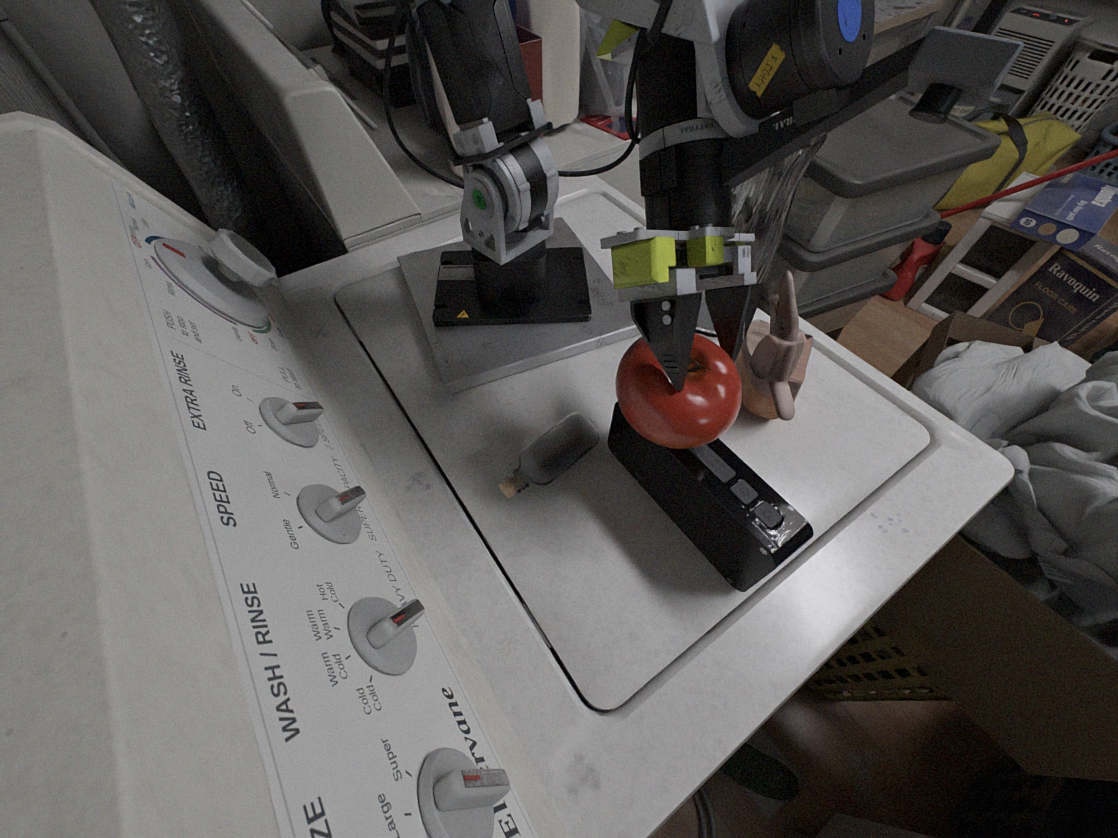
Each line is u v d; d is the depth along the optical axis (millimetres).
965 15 2529
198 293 393
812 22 201
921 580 604
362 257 621
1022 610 513
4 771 142
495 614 361
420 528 402
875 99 239
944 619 604
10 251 290
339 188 584
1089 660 481
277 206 1263
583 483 424
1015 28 2420
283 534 272
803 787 1019
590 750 312
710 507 339
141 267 359
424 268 577
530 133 404
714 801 1006
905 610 651
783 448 445
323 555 287
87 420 222
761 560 317
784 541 309
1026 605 507
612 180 835
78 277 292
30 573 177
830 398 479
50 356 241
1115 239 2140
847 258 1075
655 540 393
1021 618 519
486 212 432
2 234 300
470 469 434
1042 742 572
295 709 201
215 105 1055
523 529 399
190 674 178
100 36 900
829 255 1045
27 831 135
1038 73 2427
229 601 213
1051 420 469
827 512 408
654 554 386
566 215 673
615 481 425
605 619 357
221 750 168
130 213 408
